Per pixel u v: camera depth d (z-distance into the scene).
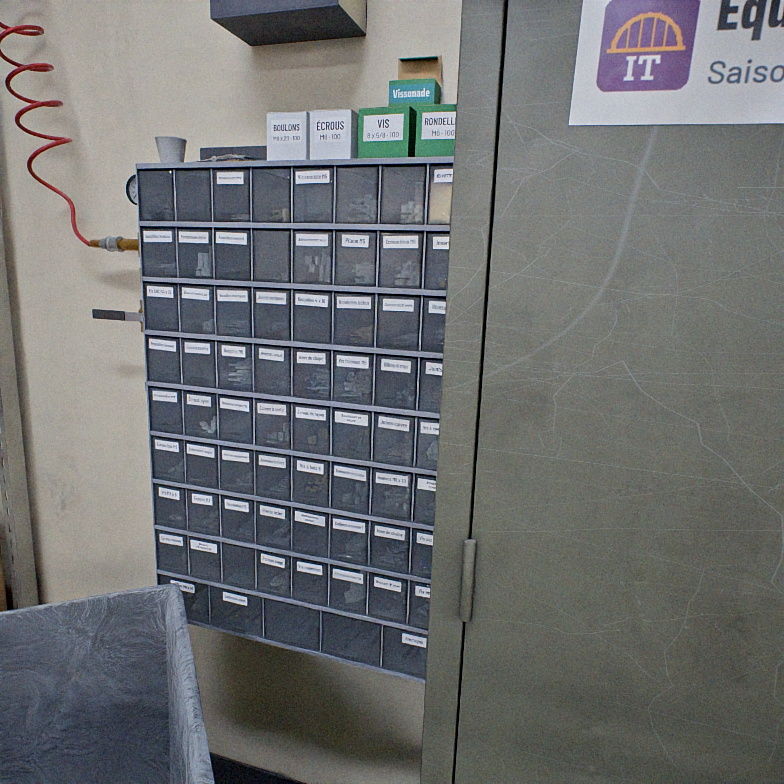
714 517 0.414
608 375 0.419
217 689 1.287
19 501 1.296
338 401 0.883
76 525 1.329
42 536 1.369
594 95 0.389
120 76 1.083
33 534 1.377
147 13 1.043
